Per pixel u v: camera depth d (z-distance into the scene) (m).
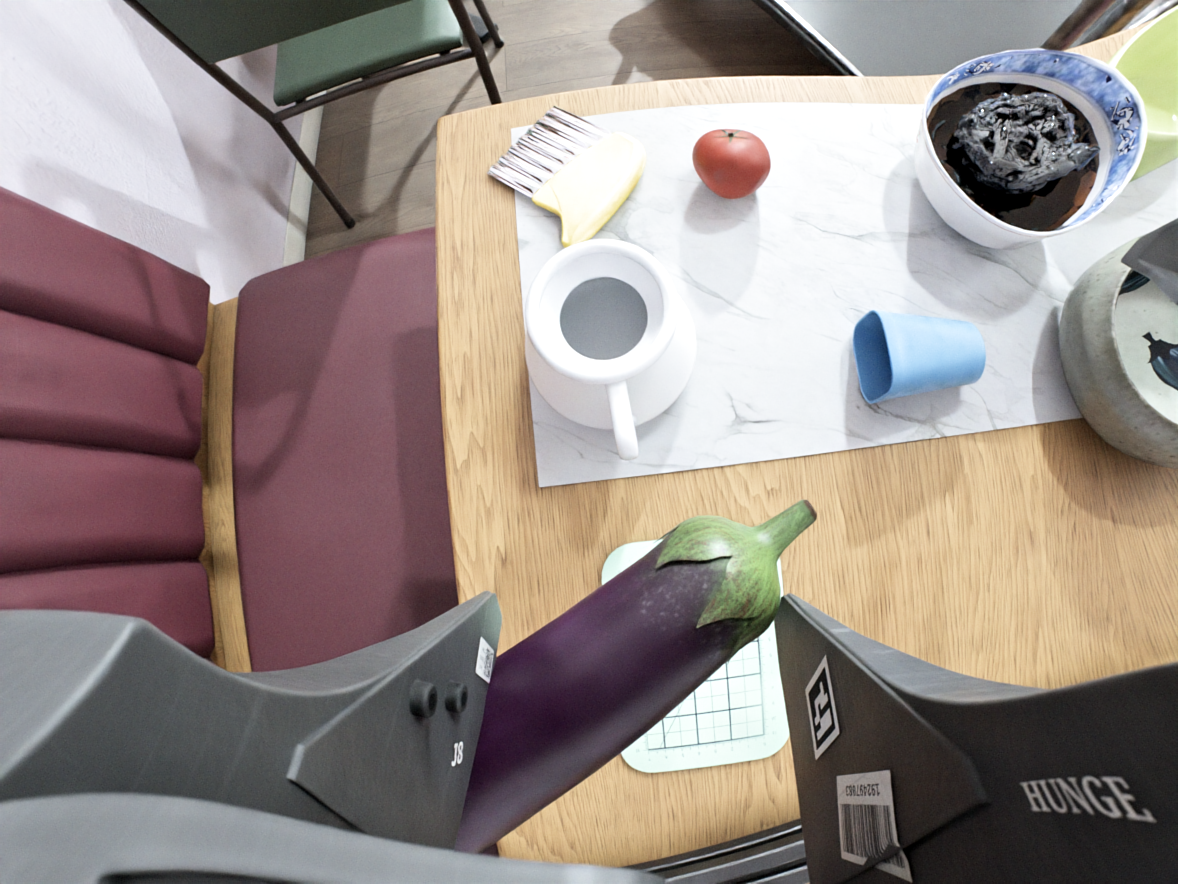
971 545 0.436
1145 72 0.450
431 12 0.901
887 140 0.482
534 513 0.477
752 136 0.442
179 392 0.765
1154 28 0.418
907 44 0.973
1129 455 0.395
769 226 0.483
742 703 0.440
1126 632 0.410
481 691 0.133
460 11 0.794
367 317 0.835
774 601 0.134
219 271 1.019
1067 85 0.404
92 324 0.626
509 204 0.511
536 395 0.486
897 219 0.473
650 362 0.380
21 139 0.652
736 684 0.442
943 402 0.451
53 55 0.709
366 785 0.074
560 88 1.353
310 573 0.804
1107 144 0.397
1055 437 0.436
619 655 0.130
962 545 0.437
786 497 0.459
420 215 1.345
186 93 0.903
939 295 0.461
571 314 0.485
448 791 0.108
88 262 0.616
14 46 0.676
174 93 0.877
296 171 1.309
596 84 1.344
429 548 0.789
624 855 0.436
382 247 0.845
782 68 1.302
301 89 0.925
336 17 0.738
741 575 0.130
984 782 0.051
